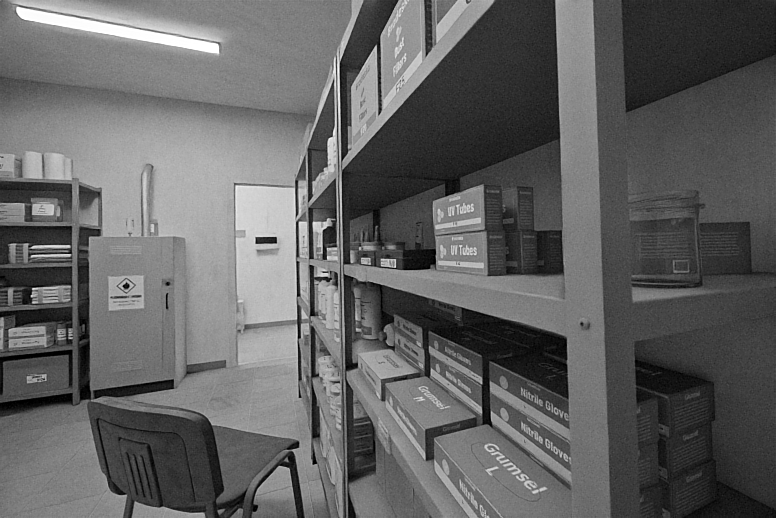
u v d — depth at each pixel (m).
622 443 0.238
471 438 0.552
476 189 0.519
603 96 0.240
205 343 3.458
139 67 2.833
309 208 1.941
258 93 3.343
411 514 0.794
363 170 1.060
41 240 3.002
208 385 3.051
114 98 3.227
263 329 5.231
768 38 0.418
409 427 0.651
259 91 3.302
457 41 0.413
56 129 3.061
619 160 0.245
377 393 0.841
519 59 0.453
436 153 0.889
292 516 1.516
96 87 3.152
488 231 0.500
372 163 0.977
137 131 3.289
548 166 0.844
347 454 1.064
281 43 2.552
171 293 2.968
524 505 0.407
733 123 0.509
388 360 0.952
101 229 3.140
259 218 5.389
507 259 0.549
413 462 0.581
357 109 0.976
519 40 0.411
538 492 0.428
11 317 2.660
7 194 2.926
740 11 0.368
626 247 0.245
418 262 0.707
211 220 3.508
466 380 0.678
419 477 0.543
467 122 0.675
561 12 0.264
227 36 2.455
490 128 0.712
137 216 3.271
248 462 1.176
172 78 3.022
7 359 2.695
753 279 0.379
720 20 0.382
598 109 0.238
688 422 0.460
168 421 0.894
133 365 2.849
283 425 2.316
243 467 1.150
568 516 0.389
